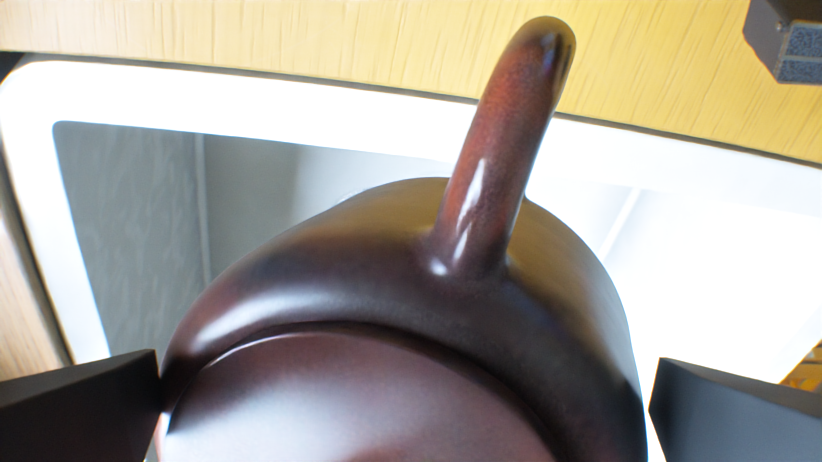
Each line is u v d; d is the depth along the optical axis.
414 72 0.236
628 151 0.263
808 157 0.265
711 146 0.263
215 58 0.228
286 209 0.603
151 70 0.231
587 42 0.227
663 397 0.096
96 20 0.213
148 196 0.417
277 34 0.223
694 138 0.264
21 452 0.061
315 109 0.246
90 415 0.075
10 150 0.253
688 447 0.086
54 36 0.216
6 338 0.337
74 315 0.337
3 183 0.263
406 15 0.219
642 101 0.245
